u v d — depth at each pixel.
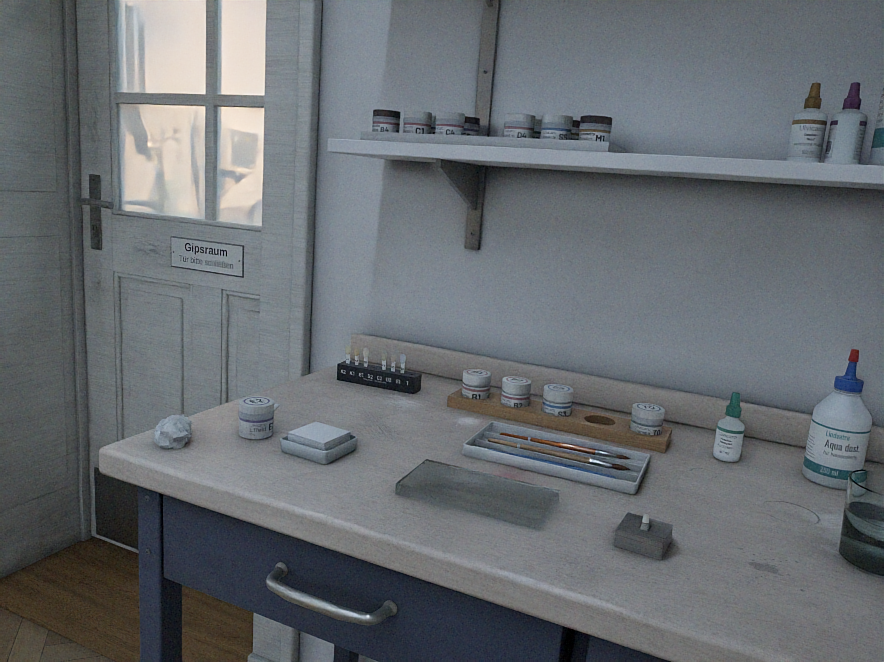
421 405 0.985
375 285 1.205
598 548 0.621
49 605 1.844
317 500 0.672
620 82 0.985
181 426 0.774
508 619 0.612
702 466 0.835
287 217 1.240
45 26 1.822
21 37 1.770
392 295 1.194
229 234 1.779
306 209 1.210
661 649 0.522
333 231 1.224
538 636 0.602
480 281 1.121
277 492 0.682
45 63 1.837
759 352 0.963
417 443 0.839
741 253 0.953
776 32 0.896
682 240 0.983
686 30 0.940
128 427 2.068
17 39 1.762
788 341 0.945
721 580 0.583
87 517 2.165
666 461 0.842
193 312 1.872
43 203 1.894
